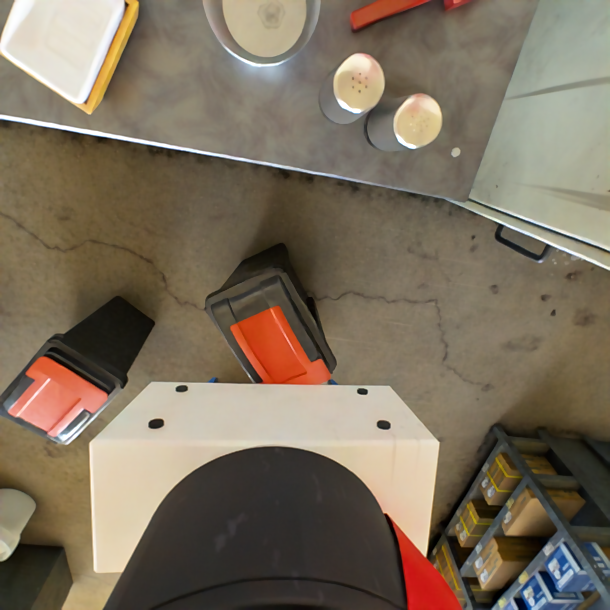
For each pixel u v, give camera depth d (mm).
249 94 400
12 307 1473
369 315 1573
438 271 1491
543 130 570
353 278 1488
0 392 1672
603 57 471
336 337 1618
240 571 60
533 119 598
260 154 430
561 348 1710
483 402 1848
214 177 1279
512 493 1730
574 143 502
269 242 1400
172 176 1270
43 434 1222
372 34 379
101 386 1100
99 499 125
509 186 639
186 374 1673
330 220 1372
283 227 1375
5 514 1868
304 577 60
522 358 1727
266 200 1325
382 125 337
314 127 419
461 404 1846
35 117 399
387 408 165
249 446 128
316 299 1525
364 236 1407
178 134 415
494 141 707
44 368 1028
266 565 62
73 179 1257
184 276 1448
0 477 1939
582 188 478
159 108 402
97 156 1227
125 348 1274
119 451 123
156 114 404
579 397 1867
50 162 1228
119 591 70
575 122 506
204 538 70
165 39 373
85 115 401
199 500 84
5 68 376
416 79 401
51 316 1501
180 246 1390
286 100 405
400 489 137
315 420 149
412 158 440
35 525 2147
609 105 453
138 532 128
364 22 356
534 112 598
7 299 1456
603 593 1216
